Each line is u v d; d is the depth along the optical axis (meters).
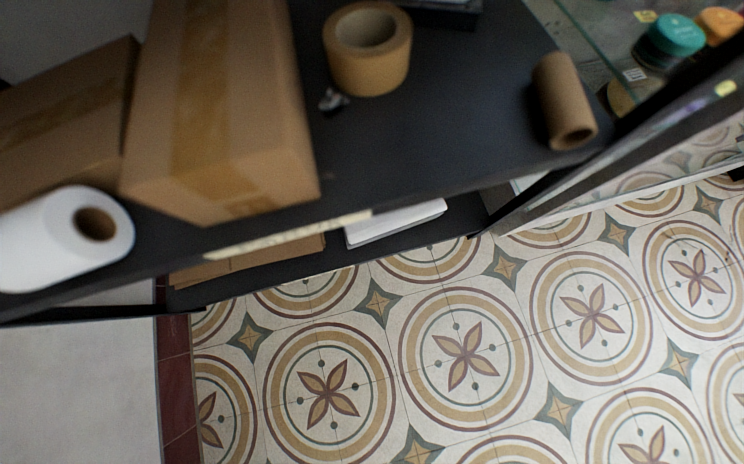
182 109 0.172
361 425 0.567
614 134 0.243
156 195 0.170
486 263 0.654
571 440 0.527
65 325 0.379
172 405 0.534
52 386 0.338
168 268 0.250
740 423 0.503
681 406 0.525
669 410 0.525
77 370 0.379
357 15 0.254
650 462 0.499
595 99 0.257
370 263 0.674
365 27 0.269
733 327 0.561
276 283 0.564
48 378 0.336
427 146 0.252
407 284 0.652
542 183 0.382
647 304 0.595
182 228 0.244
